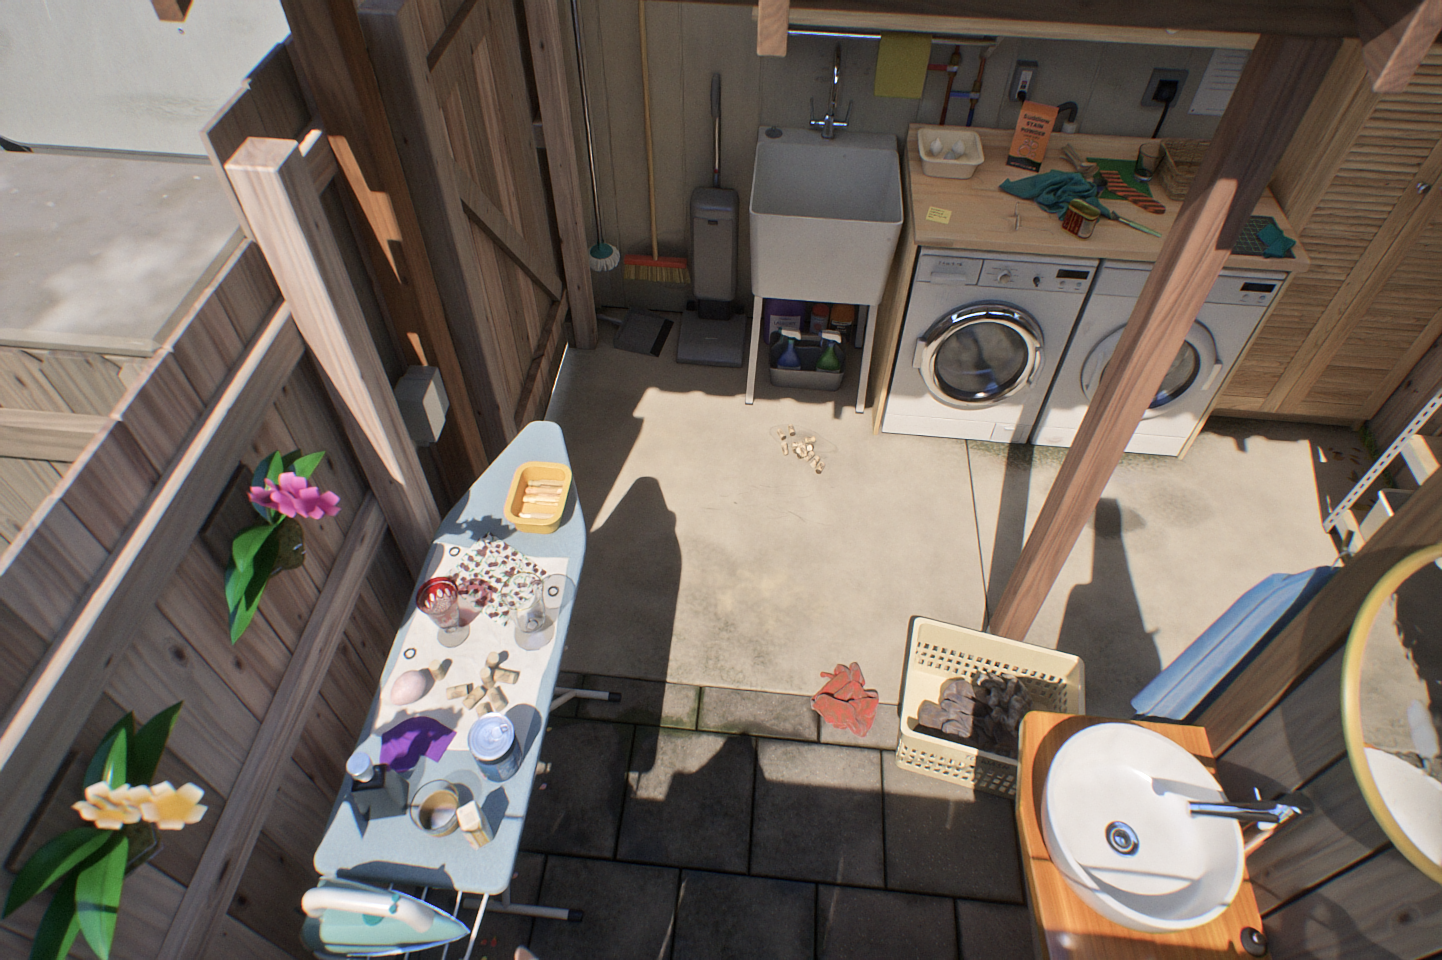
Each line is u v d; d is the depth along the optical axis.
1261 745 1.602
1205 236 1.567
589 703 2.681
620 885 2.345
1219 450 3.394
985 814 2.480
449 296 2.168
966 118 3.100
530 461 2.049
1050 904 1.574
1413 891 1.218
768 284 3.041
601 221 3.572
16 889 1.036
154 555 1.219
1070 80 2.967
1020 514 3.177
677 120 3.212
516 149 2.818
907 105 3.086
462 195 2.284
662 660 2.778
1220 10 1.289
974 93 2.973
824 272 2.976
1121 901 1.553
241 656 1.504
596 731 2.623
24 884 1.041
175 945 1.347
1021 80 2.939
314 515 1.335
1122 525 3.151
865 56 2.973
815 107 3.124
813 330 3.723
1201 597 2.958
